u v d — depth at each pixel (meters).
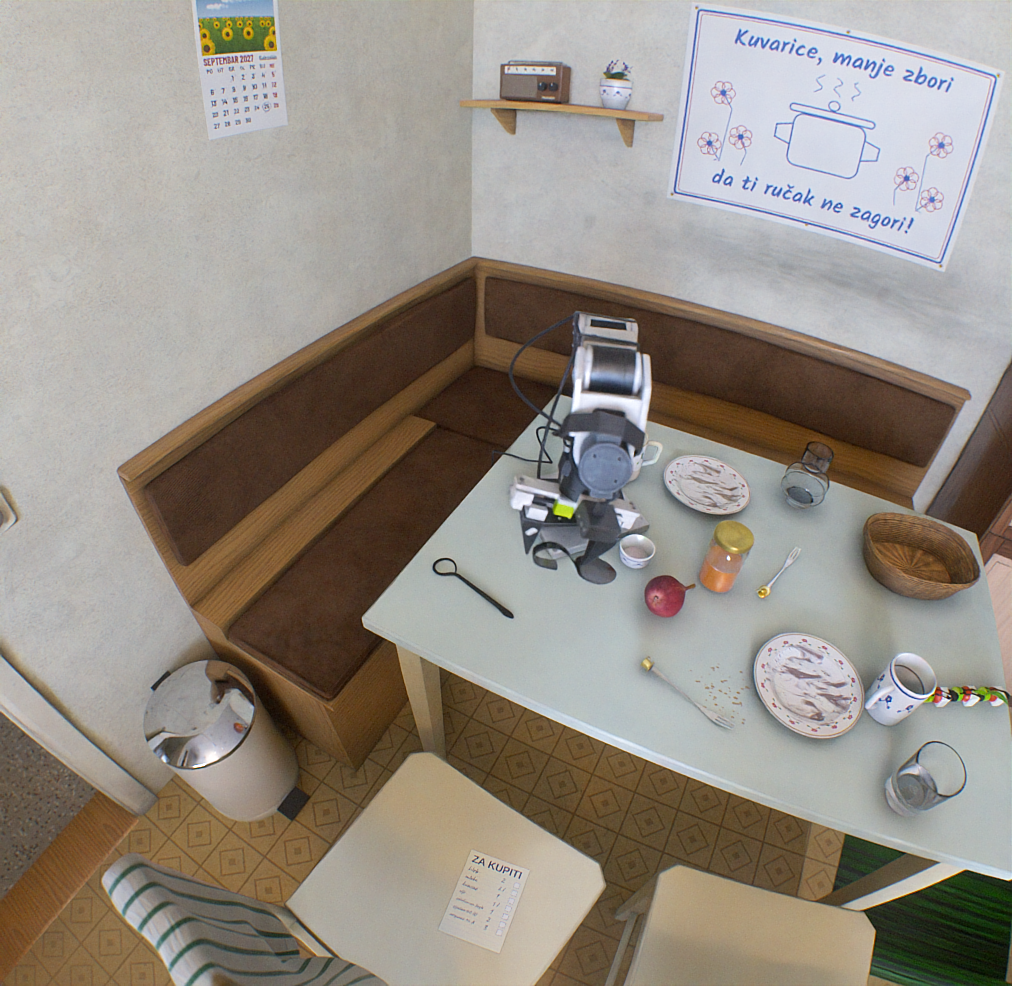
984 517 1.181
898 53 0.942
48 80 0.555
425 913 0.754
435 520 1.455
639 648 0.832
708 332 1.600
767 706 0.730
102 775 1.044
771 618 0.875
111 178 0.725
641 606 0.895
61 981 0.823
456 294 1.776
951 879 1.059
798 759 0.682
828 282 1.384
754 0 1.031
